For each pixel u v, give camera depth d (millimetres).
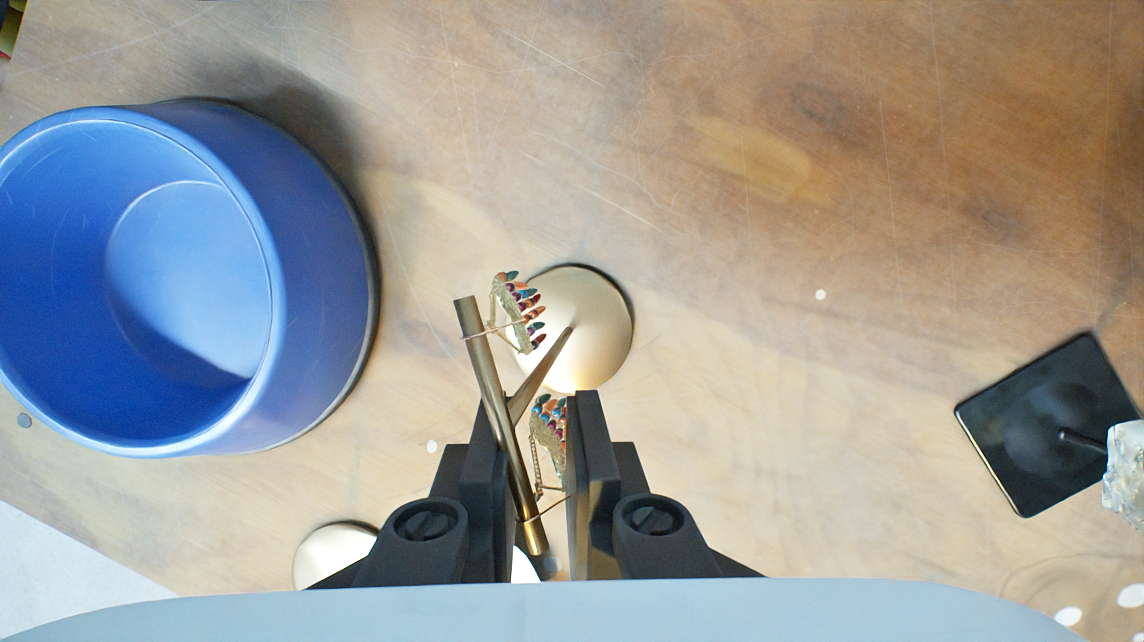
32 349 217
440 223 235
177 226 237
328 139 233
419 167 232
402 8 222
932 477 234
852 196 219
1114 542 232
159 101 237
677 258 229
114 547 275
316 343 213
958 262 219
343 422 253
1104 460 224
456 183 232
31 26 236
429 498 84
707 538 247
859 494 238
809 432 235
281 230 196
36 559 1258
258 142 210
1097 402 220
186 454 211
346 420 253
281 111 233
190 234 237
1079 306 218
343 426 254
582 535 90
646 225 228
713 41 214
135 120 188
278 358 199
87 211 227
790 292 227
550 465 248
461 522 79
